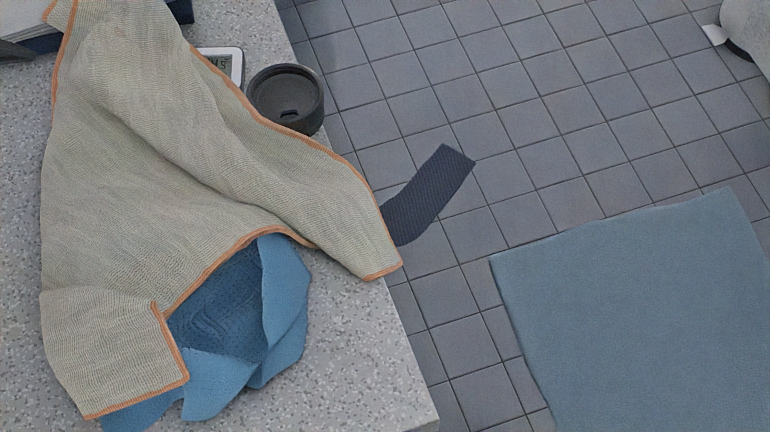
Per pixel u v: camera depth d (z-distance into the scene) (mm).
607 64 2048
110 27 863
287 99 855
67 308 706
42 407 735
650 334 1729
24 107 877
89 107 853
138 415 728
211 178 795
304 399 739
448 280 1789
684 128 1965
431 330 1739
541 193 1885
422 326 1743
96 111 853
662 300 1764
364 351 759
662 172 1911
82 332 696
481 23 2104
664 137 1954
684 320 1744
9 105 878
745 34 1798
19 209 823
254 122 834
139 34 870
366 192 835
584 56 2059
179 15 907
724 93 2010
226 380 705
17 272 792
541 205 1872
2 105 878
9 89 887
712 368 1699
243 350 752
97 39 865
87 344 694
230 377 707
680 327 1736
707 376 1691
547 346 1715
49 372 749
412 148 1938
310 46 2070
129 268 717
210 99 852
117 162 833
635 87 2017
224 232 735
